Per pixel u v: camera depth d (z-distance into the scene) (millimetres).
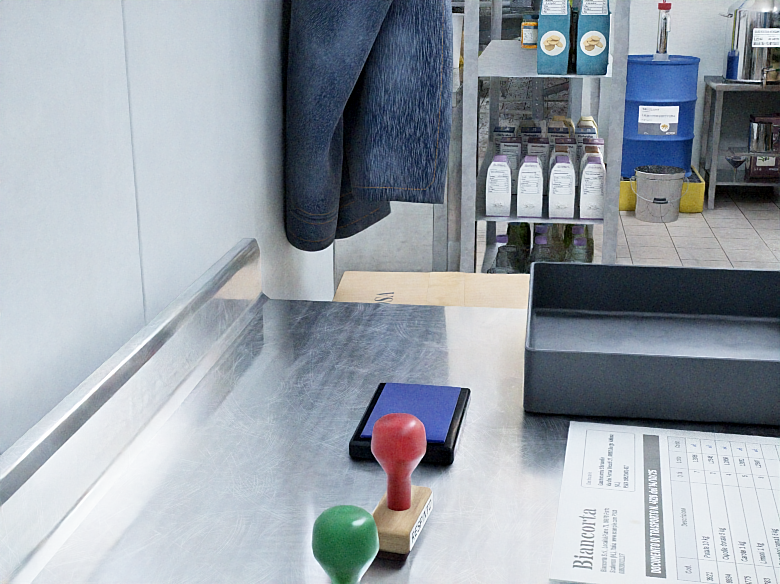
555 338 934
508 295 1405
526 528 628
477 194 3135
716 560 591
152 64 843
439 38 1199
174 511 649
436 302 1376
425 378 854
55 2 674
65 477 630
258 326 978
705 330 953
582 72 2717
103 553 603
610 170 2734
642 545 607
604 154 5887
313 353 910
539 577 578
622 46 2643
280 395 822
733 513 641
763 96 5683
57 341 695
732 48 5286
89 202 736
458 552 602
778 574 577
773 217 5266
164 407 789
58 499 622
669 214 5148
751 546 605
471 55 2701
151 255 857
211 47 989
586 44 2694
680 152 5395
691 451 722
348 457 719
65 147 696
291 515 644
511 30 8396
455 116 3048
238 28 1073
